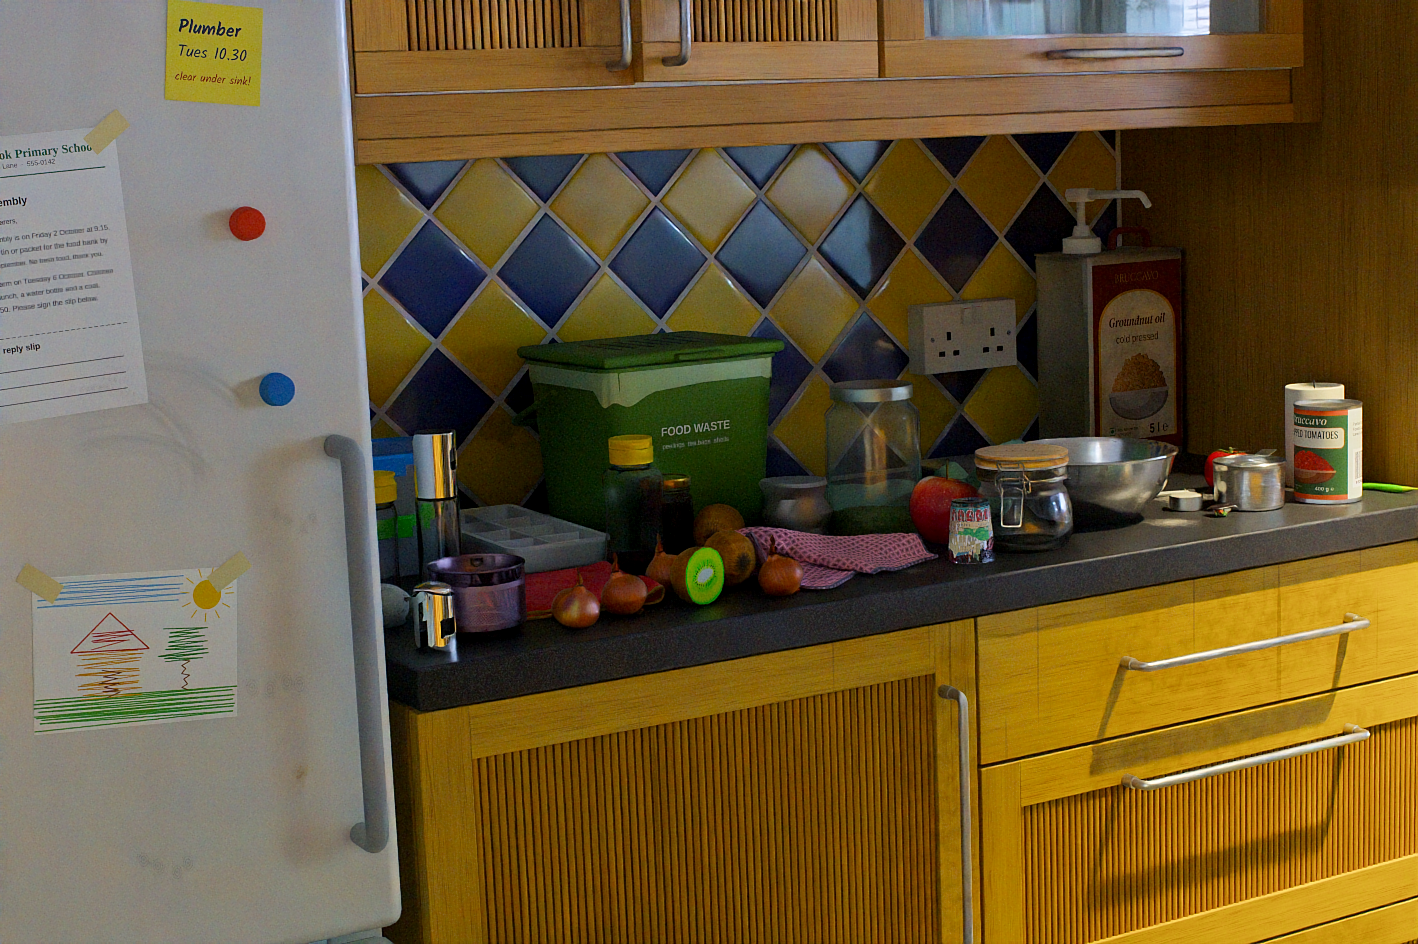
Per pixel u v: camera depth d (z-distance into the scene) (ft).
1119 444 8.606
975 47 8.052
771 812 7.176
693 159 9.012
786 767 7.196
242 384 5.863
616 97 7.461
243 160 5.799
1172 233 9.848
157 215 5.704
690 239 9.048
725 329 9.170
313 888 6.115
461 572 6.714
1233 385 9.625
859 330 9.494
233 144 5.781
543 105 7.334
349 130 5.942
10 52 5.479
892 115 8.007
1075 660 7.710
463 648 6.689
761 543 7.665
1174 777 7.841
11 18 5.472
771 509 8.051
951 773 7.499
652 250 8.964
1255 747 8.177
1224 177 9.532
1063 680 7.693
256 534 5.927
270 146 5.830
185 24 5.683
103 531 5.724
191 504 5.830
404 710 6.575
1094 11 9.522
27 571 5.635
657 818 6.969
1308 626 8.241
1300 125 9.122
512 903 6.759
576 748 6.805
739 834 7.129
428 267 8.501
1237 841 8.202
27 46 5.498
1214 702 8.051
